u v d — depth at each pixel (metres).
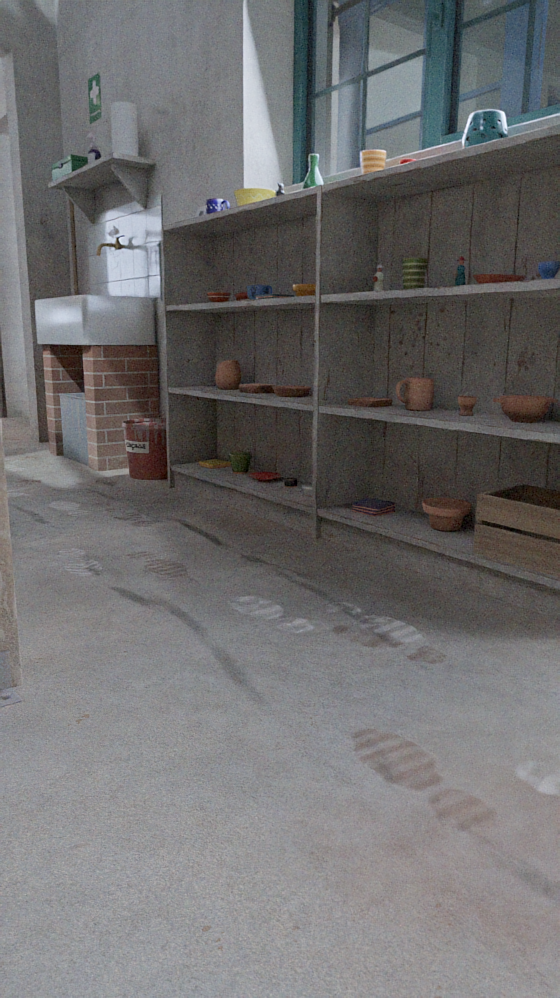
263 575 1.851
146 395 3.353
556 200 1.664
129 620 1.551
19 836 0.878
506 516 1.640
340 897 0.785
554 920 0.756
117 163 3.124
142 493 2.819
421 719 1.154
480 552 1.714
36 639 1.450
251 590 1.740
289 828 0.895
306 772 1.011
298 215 2.341
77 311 3.146
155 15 2.997
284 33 2.641
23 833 0.883
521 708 1.191
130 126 3.094
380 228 2.117
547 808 0.937
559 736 1.107
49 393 3.655
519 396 1.756
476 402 1.920
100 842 0.868
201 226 2.584
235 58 2.596
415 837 0.880
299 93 2.678
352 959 0.707
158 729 1.120
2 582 1.206
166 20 2.934
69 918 0.754
